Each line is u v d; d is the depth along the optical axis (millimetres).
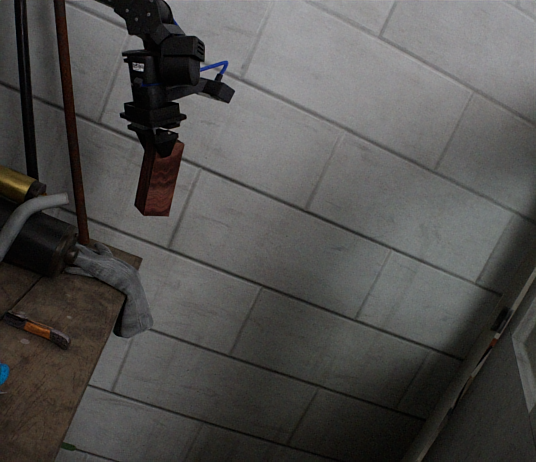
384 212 1309
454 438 1215
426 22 1179
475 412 1147
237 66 1162
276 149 1229
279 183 1254
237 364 1391
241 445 1474
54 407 614
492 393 1081
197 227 1263
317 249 1317
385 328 1411
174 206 1241
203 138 1201
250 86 1180
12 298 806
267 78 1177
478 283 1406
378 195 1293
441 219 1333
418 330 1426
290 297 1352
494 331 1459
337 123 1229
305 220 1290
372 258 1343
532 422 688
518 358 1056
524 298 1379
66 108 1054
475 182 1313
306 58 1174
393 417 1508
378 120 1236
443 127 1260
